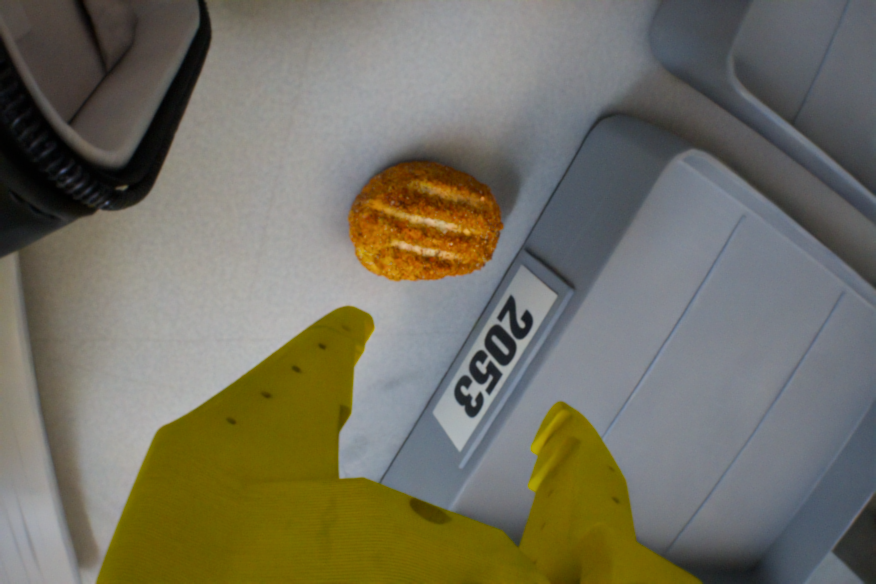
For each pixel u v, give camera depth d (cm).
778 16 23.1
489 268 23.9
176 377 21.4
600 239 20.7
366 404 24.4
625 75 22.7
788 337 30.7
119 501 22.5
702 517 34.2
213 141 18.9
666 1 21.2
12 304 17.3
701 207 25.4
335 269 21.9
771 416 32.8
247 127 19.1
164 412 21.8
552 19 20.9
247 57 18.3
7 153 5.9
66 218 7.0
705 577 36.0
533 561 11.2
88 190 6.5
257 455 8.2
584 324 25.6
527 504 28.7
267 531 6.7
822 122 26.0
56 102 9.2
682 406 29.7
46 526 20.4
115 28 11.8
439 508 7.5
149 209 19.0
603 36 21.8
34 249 18.2
